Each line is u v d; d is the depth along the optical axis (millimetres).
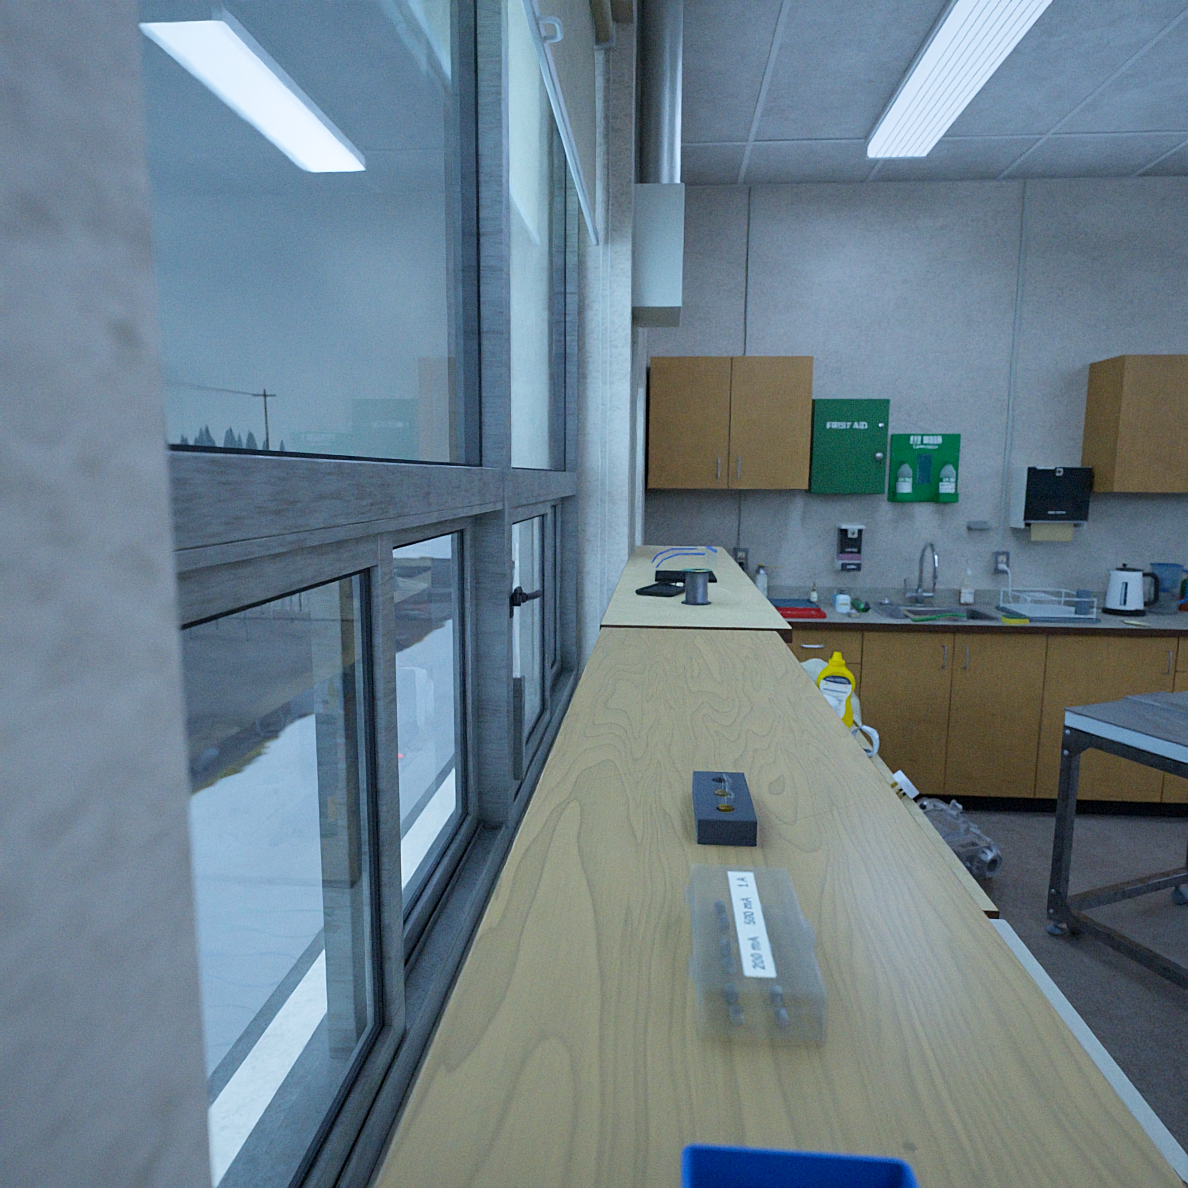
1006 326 4006
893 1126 274
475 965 363
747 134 3416
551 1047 311
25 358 113
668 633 1136
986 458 4099
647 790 566
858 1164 234
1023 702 3666
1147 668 3603
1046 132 3374
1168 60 2789
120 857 135
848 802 548
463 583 1110
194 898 157
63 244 120
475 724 1161
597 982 351
